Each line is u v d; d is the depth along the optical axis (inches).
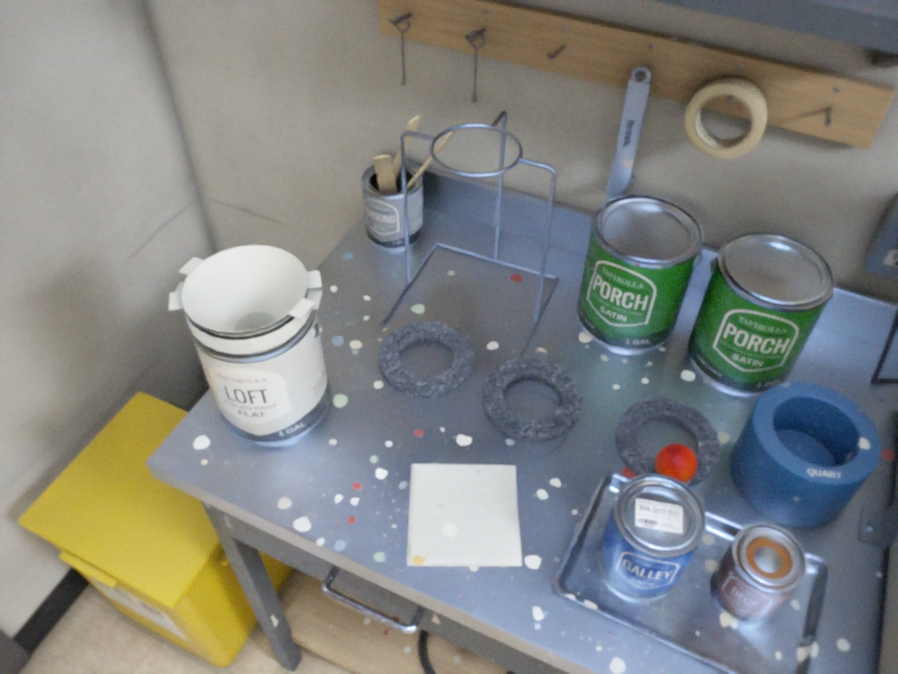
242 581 54.44
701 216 48.44
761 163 44.14
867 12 27.30
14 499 60.96
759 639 35.09
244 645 69.57
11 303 54.61
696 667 34.33
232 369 37.84
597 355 47.53
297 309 36.93
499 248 54.53
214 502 41.20
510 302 50.73
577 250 53.96
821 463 40.46
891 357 47.56
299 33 52.51
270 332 37.54
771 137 42.78
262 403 39.90
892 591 35.19
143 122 60.97
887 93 37.59
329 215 64.36
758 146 43.51
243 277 40.49
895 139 39.70
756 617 34.88
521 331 48.91
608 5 41.76
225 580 60.67
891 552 37.17
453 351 47.46
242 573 53.01
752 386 44.87
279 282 40.32
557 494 40.65
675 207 45.87
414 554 37.99
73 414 64.38
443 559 37.81
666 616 35.89
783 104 40.41
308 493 40.58
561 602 36.50
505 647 39.17
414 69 50.42
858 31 27.88
